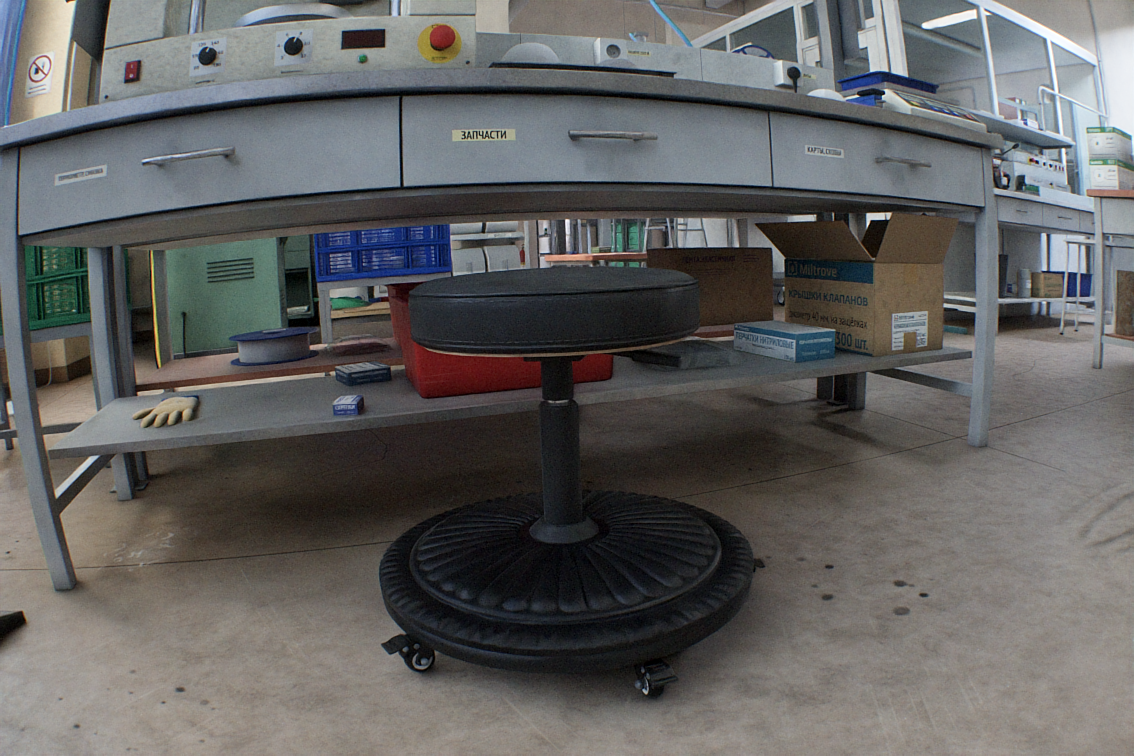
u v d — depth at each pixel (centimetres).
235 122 92.0
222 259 328.8
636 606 76.1
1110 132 222.0
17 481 146.1
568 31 964.0
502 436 191.2
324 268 290.5
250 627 88.6
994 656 72.1
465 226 555.6
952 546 105.6
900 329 153.8
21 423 85.8
